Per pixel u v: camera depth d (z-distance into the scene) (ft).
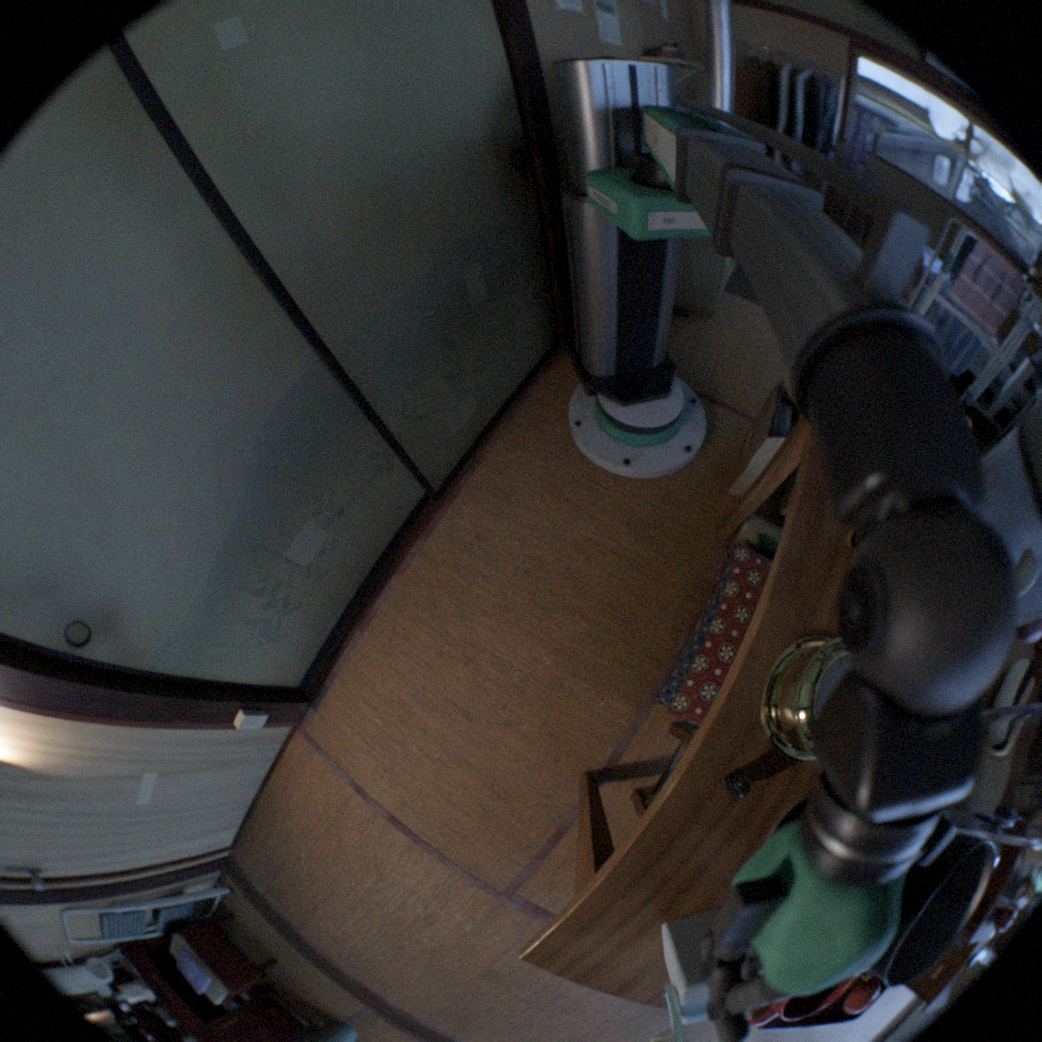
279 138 0.836
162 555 1.624
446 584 3.627
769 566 2.562
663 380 3.436
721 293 4.234
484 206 2.243
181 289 1.058
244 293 1.386
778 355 3.939
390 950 2.158
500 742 2.983
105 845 1.020
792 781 0.720
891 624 0.208
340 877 2.595
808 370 0.362
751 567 2.590
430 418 3.225
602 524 3.548
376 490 3.235
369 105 1.007
